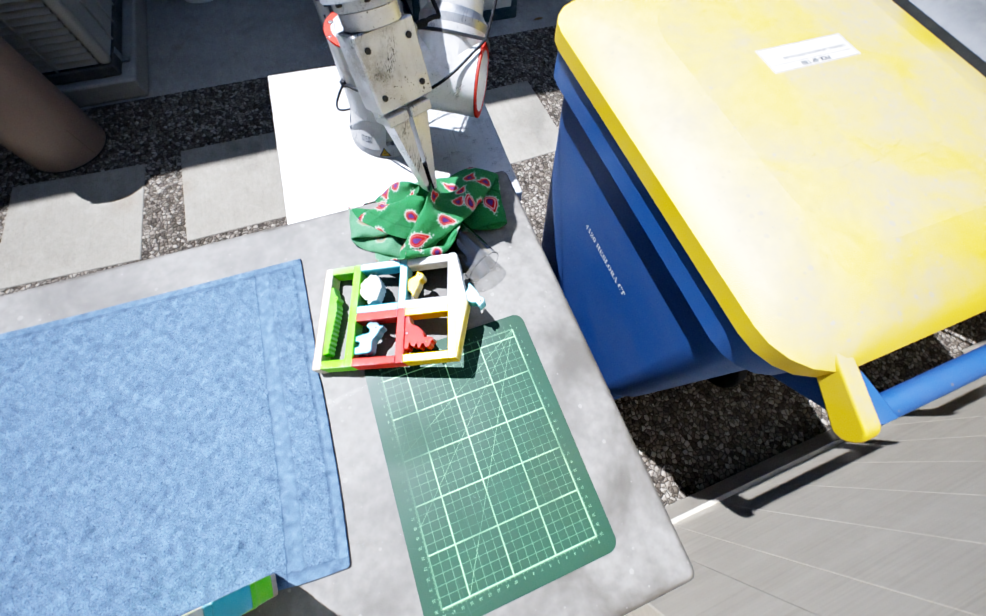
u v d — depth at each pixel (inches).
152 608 15.15
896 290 16.58
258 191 65.54
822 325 16.17
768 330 16.80
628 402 54.95
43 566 15.47
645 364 30.47
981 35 26.34
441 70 24.28
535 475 17.92
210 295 20.50
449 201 21.65
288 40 81.60
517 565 16.46
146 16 82.00
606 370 39.29
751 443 53.66
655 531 17.41
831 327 16.12
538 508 17.38
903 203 18.17
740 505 39.84
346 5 13.46
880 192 18.36
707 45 22.17
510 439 18.49
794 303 16.40
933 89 21.77
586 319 40.08
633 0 23.94
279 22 83.77
